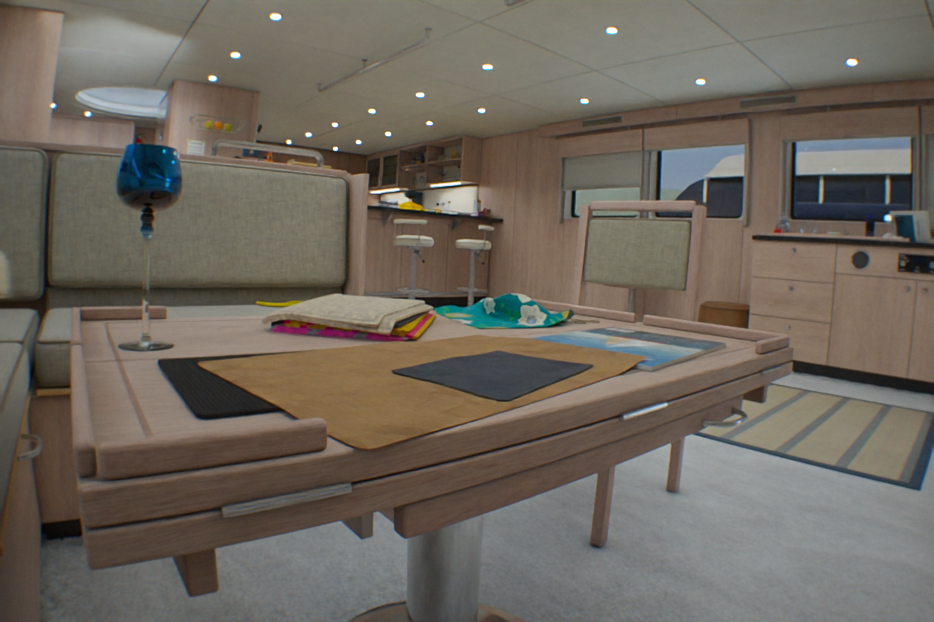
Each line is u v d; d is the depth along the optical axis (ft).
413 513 1.200
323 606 3.083
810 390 9.360
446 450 1.236
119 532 0.784
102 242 4.655
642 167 15.624
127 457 0.807
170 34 10.387
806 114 11.831
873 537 3.896
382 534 4.073
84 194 4.533
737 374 2.254
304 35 10.862
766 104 12.467
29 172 4.185
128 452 0.808
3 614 1.318
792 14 8.102
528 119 17.764
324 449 1.062
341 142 23.238
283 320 2.476
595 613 3.170
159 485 0.832
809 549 3.820
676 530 4.277
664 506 4.747
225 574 3.263
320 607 3.069
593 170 17.119
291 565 3.495
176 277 5.153
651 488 5.159
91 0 8.323
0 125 8.134
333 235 6.303
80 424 0.860
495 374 1.754
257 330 2.423
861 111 10.800
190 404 1.217
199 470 0.890
